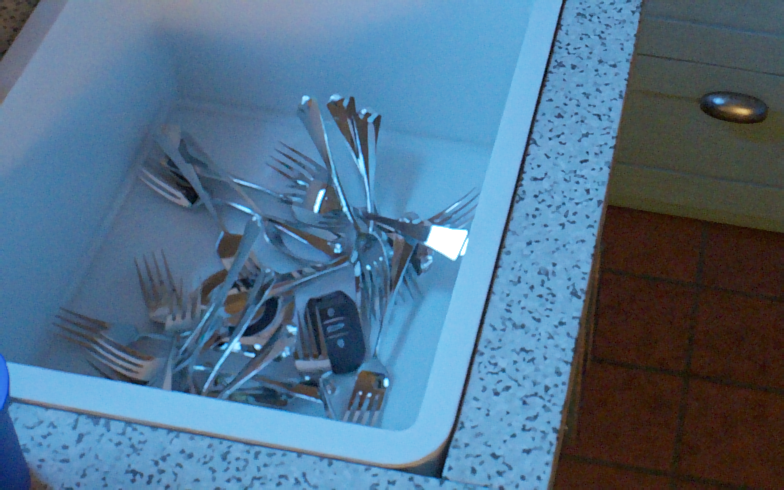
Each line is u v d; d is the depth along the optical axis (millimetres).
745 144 1961
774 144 1952
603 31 1162
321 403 1163
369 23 1287
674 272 2098
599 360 1982
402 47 1300
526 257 993
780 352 2005
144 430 883
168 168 1320
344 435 883
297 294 1240
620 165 2023
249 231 1160
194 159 1332
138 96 1324
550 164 1056
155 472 863
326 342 1189
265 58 1340
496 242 996
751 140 1954
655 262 2110
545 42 1144
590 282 992
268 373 1181
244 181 1312
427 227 1235
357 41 1305
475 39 1278
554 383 921
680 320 2037
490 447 885
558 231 1011
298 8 1290
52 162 1166
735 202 2034
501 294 969
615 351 1994
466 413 902
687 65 1870
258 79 1360
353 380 1180
